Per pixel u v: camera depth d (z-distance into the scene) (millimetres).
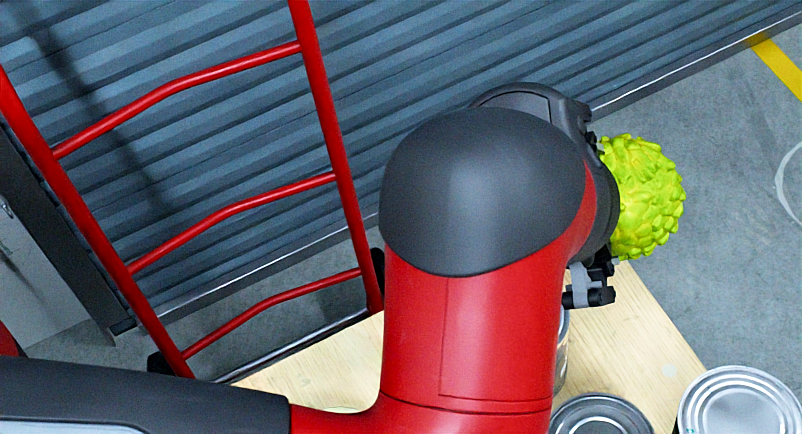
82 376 502
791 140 2305
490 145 491
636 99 2389
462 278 496
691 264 2177
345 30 1861
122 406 490
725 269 2162
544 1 2044
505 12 2019
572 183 523
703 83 2409
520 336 502
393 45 1946
